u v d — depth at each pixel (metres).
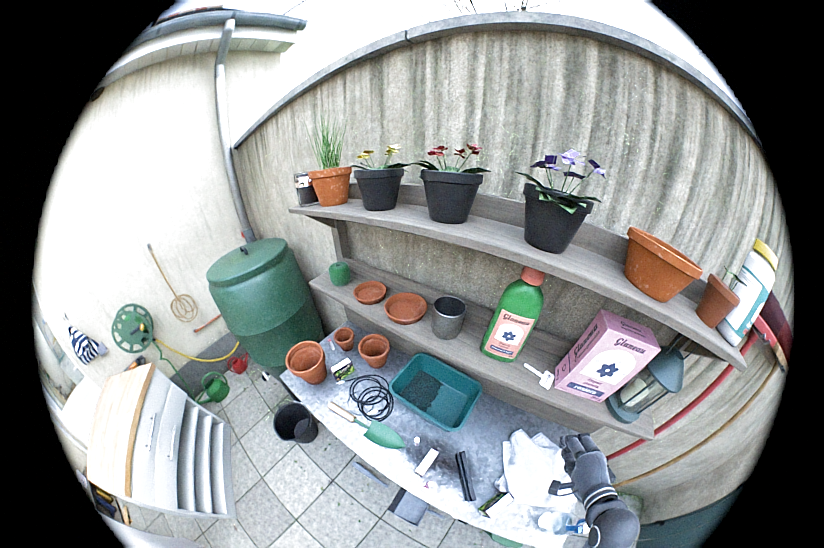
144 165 0.408
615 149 0.198
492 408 0.622
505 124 0.293
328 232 0.817
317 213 0.447
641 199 0.210
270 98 0.922
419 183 0.479
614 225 0.272
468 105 0.303
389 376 0.736
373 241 0.692
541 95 0.218
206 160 0.801
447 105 0.323
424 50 0.250
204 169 0.821
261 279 0.730
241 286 0.678
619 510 0.090
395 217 0.356
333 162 0.433
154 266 0.724
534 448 0.474
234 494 0.671
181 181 0.709
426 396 0.667
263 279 0.735
